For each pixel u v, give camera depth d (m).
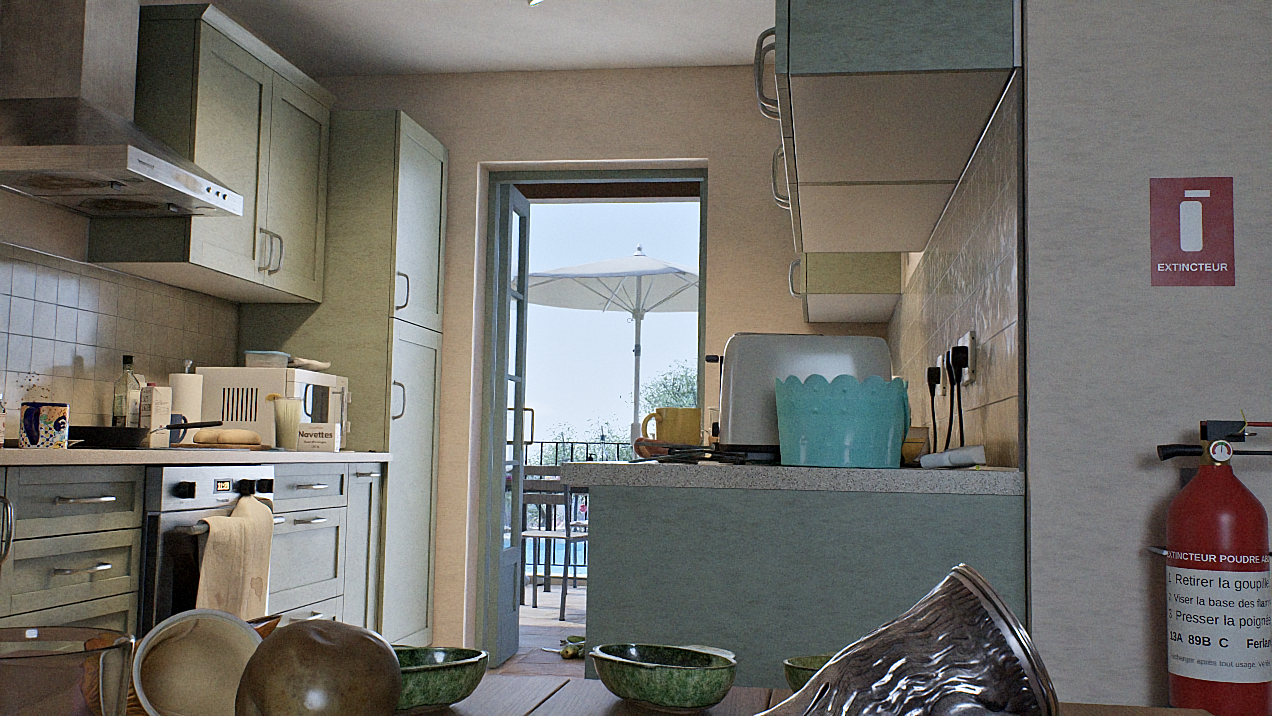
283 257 4.213
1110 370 1.581
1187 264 1.577
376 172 4.545
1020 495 1.613
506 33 4.686
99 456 2.633
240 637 0.744
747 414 1.889
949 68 1.675
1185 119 1.594
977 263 2.055
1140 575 1.554
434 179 4.976
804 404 1.705
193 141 3.603
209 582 2.988
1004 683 0.602
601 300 8.665
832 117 1.921
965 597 0.622
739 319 4.921
